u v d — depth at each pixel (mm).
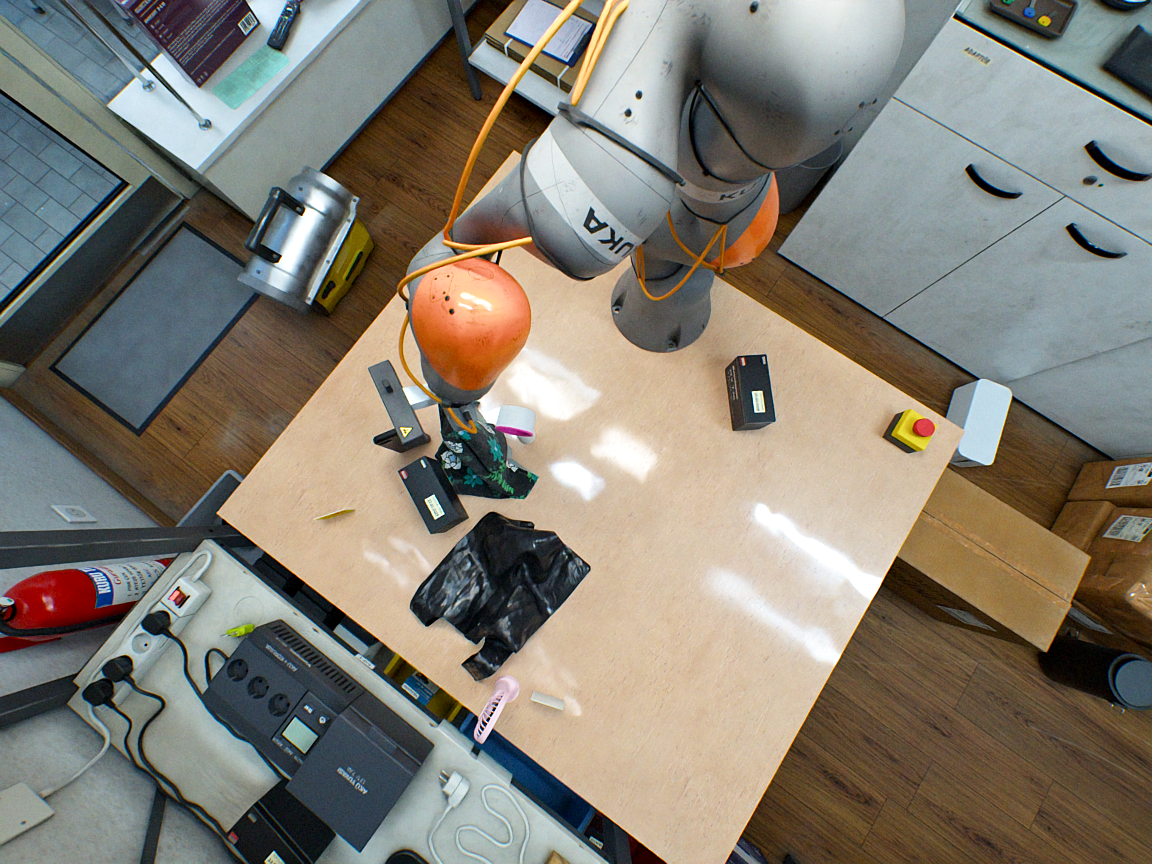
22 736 876
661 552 1040
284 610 983
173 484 1824
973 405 1763
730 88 373
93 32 1458
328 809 815
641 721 979
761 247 747
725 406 1098
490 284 484
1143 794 1642
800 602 1022
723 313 1139
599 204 407
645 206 419
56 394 1886
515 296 496
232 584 992
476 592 1005
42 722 918
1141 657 1496
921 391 1897
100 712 948
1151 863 1605
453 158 2079
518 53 1878
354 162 2075
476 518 1052
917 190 1397
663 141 402
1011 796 1640
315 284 1735
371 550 1039
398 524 1049
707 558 1038
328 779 824
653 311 994
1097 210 1169
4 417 1707
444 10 2048
